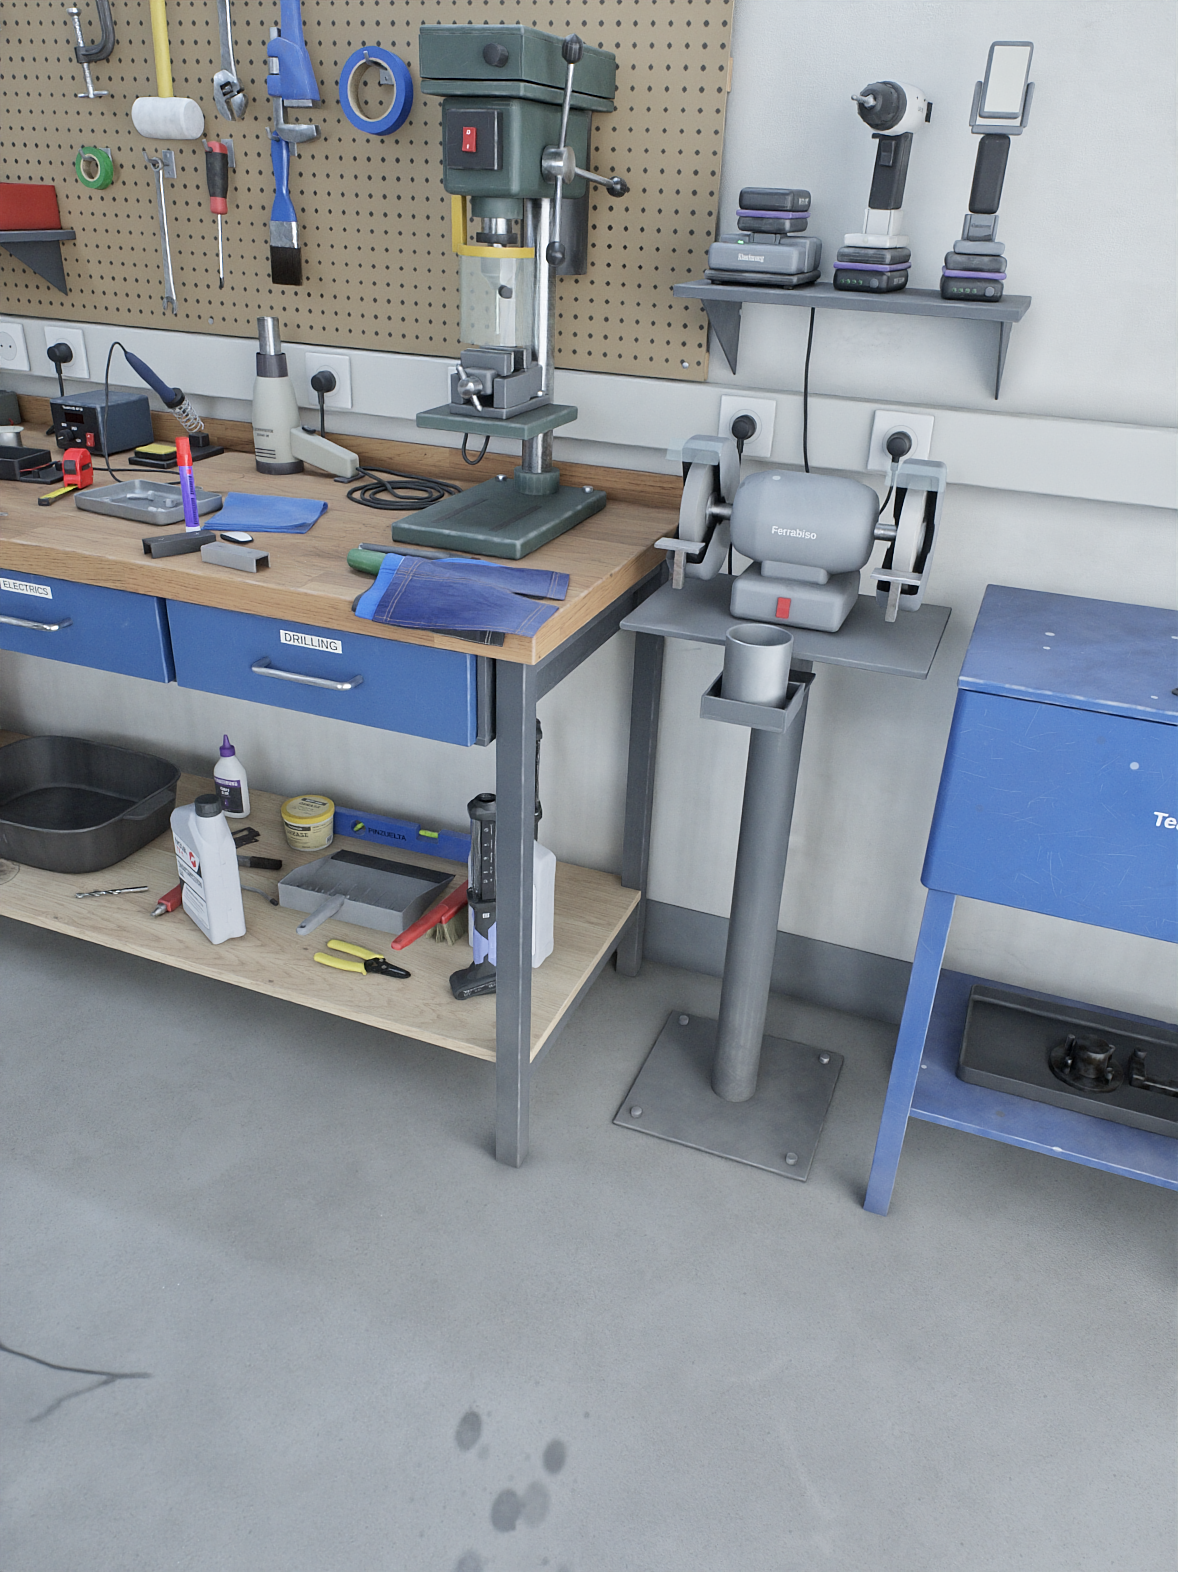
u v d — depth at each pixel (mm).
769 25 1572
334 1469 1384
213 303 2027
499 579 1491
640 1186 1794
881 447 1697
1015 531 1731
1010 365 1640
